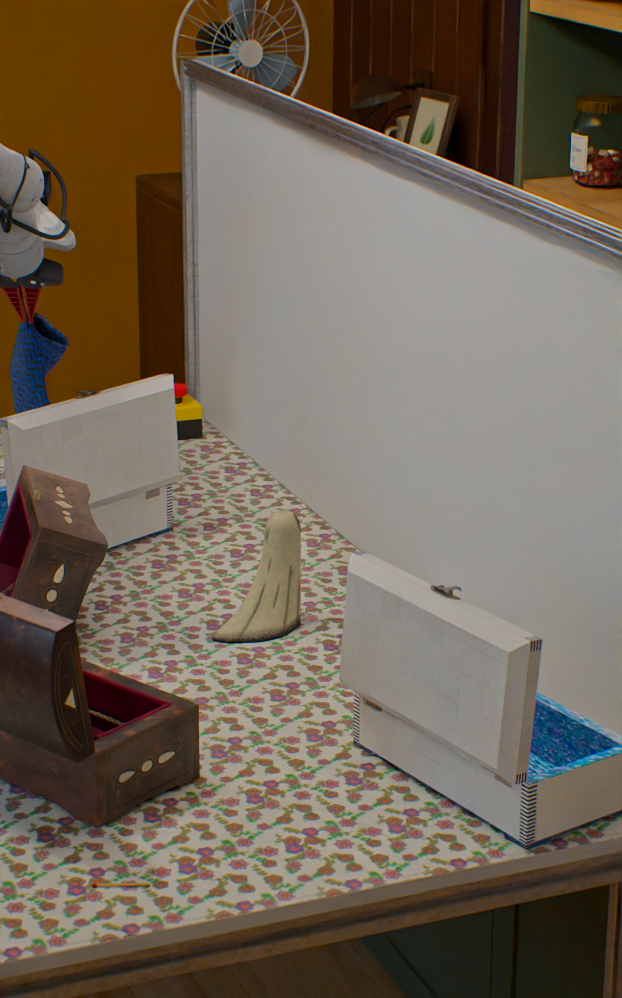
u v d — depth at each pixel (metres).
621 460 2.172
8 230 2.664
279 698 2.429
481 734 2.071
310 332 2.951
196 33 4.896
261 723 2.366
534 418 2.343
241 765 2.268
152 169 4.960
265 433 3.177
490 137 4.032
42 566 2.487
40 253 2.818
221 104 3.180
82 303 4.998
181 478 3.162
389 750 2.261
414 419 2.652
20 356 3.023
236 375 3.268
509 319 2.371
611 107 2.967
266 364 3.135
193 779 2.231
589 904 2.537
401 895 2.042
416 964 3.069
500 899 2.103
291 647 2.567
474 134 4.066
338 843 2.107
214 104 3.209
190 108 3.290
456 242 2.475
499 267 2.378
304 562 2.837
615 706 2.249
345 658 2.244
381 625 2.185
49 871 2.051
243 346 3.221
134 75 4.870
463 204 2.445
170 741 2.187
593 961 2.546
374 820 2.153
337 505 2.936
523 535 2.404
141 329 4.217
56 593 2.502
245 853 2.087
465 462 2.526
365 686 2.221
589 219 2.173
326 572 2.803
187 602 2.701
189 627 2.624
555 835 2.116
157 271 4.073
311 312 2.938
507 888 2.112
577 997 2.598
